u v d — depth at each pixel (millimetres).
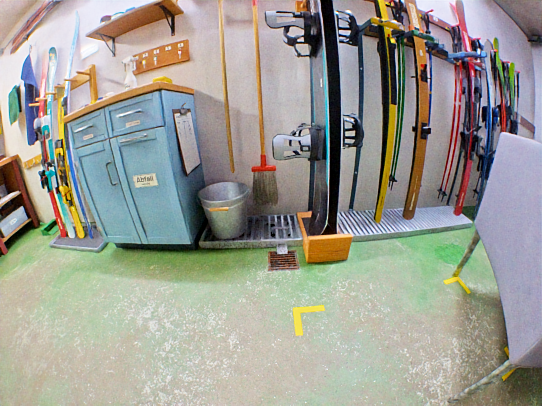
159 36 799
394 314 615
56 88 775
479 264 707
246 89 984
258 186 1189
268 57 897
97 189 830
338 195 817
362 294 731
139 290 787
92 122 670
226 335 617
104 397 328
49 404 189
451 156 1107
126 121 686
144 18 667
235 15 770
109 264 934
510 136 315
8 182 1083
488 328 392
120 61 843
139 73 893
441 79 852
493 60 574
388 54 712
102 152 742
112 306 684
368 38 803
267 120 1067
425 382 347
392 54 705
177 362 509
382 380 406
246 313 702
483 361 293
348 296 733
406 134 1066
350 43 764
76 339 491
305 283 822
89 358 439
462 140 955
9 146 967
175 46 829
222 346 577
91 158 751
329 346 554
